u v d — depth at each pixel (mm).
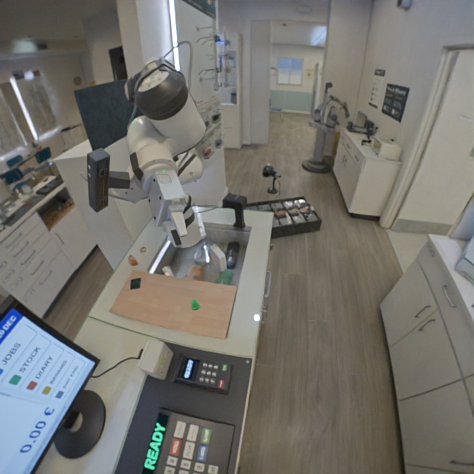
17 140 3370
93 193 310
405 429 870
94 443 363
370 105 2847
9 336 240
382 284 1888
